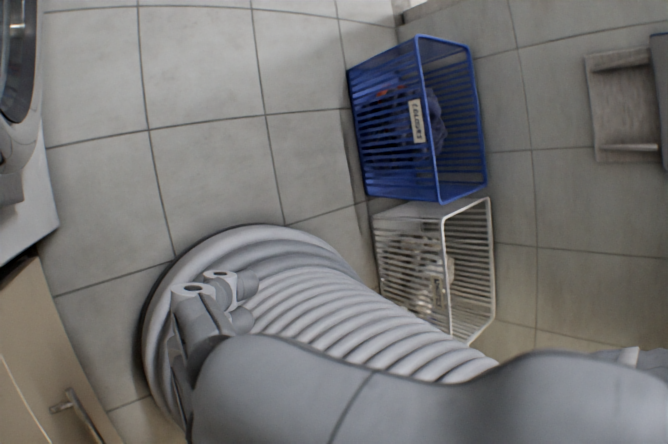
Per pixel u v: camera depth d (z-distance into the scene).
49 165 0.496
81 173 0.544
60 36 0.484
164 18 0.638
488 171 1.026
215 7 0.720
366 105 1.025
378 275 1.115
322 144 0.958
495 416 0.064
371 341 0.413
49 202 0.452
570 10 0.713
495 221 1.046
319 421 0.077
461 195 0.914
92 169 0.560
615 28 0.644
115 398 0.564
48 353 0.320
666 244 0.659
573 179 0.828
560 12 0.734
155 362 0.541
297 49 0.889
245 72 0.790
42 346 0.308
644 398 0.054
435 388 0.084
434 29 1.040
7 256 0.213
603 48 0.681
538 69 0.828
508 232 1.018
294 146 0.896
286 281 0.571
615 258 0.772
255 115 0.816
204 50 0.713
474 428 0.065
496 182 1.014
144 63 0.620
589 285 0.841
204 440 0.094
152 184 0.650
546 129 0.855
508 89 0.911
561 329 0.928
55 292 0.500
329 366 0.094
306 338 0.434
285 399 0.083
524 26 0.820
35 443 0.179
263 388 0.087
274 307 0.501
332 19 0.966
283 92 0.867
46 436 0.208
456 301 1.238
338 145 0.997
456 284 1.222
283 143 0.873
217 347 0.106
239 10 0.764
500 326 1.106
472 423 0.066
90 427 0.273
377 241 1.078
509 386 0.068
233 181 0.782
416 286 0.981
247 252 0.629
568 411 0.057
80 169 0.542
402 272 1.113
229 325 0.133
